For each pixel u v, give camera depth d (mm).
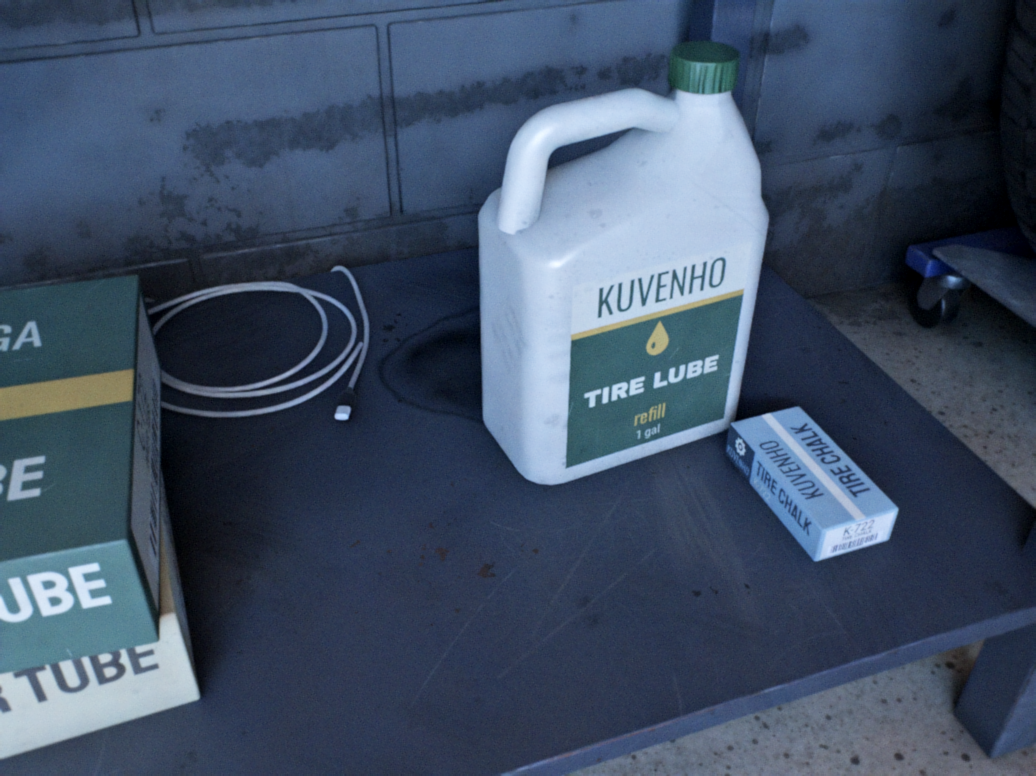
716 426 765
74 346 611
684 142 644
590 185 658
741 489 734
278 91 909
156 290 978
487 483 738
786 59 1071
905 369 1166
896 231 1267
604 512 714
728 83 634
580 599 650
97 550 480
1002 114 948
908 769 754
